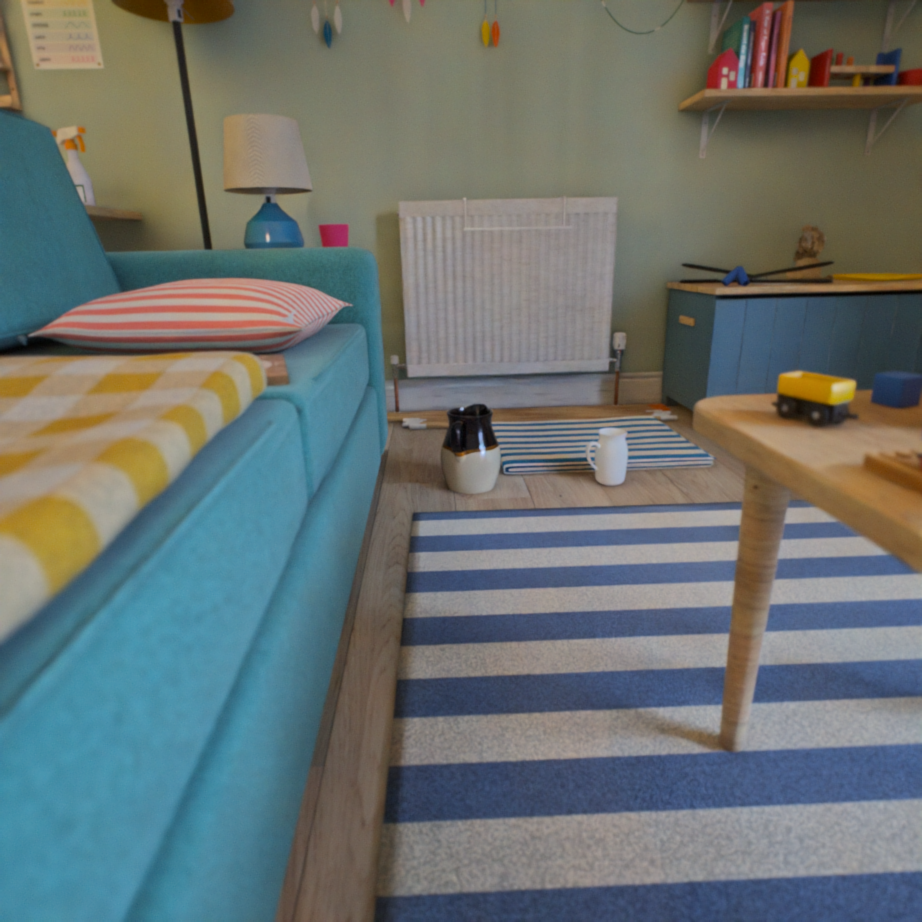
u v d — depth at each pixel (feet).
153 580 1.037
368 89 6.931
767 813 2.211
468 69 6.916
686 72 7.026
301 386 2.421
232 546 1.356
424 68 6.893
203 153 7.053
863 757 2.442
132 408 1.509
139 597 0.986
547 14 6.788
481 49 6.862
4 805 0.650
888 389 2.077
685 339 7.237
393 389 7.947
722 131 7.233
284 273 4.464
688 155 7.296
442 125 7.078
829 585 3.676
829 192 7.497
